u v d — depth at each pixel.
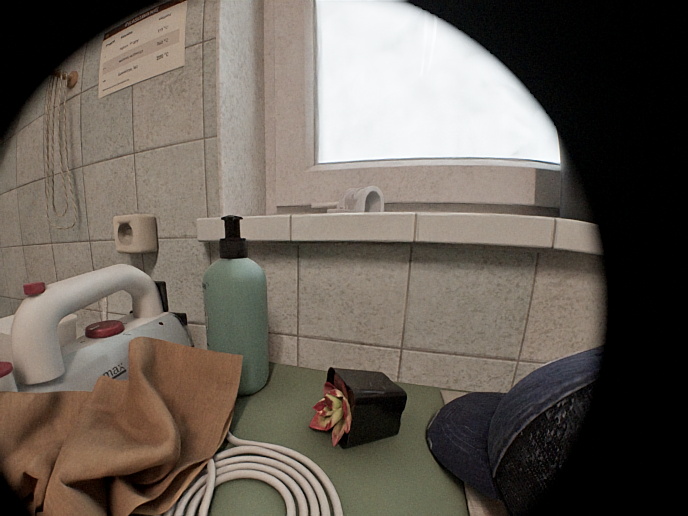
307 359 0.449
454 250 0.340
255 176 0.531
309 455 0.230
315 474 0.208
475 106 0.419
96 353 0.261
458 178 0.439
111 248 0.545
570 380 0.122
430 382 0.388
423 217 0.315
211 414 0.246
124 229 0.482
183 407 0.246
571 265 0.292
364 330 0.405
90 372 0.250
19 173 0.617
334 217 0.350
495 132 0.447
